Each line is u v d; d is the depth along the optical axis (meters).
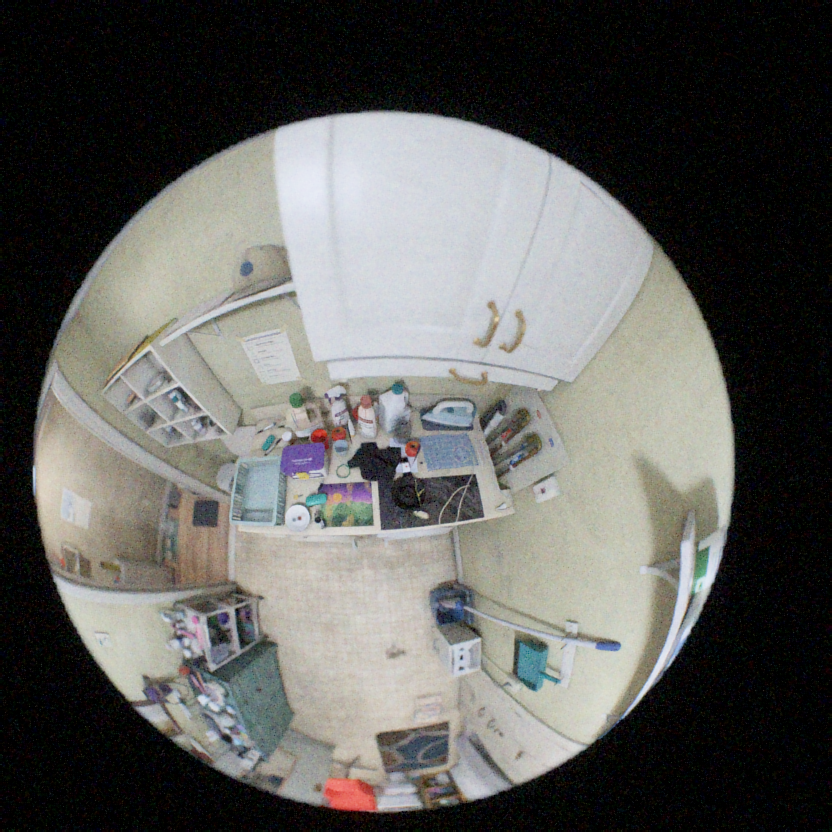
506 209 0.087
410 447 0.862
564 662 0.264
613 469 0.311
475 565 1.196
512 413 0.793
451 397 0.969
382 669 1.091
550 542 0.564
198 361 0.518
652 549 0.139
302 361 0.709
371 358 0.402
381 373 0.440
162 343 0.265
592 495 0.390
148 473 1.261
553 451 0.560
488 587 0.987
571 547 0.452
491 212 0.103
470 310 0.289
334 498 0.822
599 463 0.365
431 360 0.409
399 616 1.328
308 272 0.207
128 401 0.399
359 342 0.359
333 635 1.226
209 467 1.270
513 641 0.617
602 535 0.329
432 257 0.197
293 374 0.761
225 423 0.762
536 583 0.595
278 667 1.002
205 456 1.223
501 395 0.879
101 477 0.547
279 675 0.905
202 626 0.562
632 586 0.166
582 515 0.425
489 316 0.293
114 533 0.618
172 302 0.268
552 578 0.511
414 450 0.859
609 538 0.300
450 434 0.977
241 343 0.551
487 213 0.107
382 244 0.178
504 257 0.172
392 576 1.480
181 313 0.327
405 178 0.070
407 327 0.333
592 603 0.288
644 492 0.199
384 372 0.438
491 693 0.558
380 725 0.740
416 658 1.144
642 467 0.209
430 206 0.114
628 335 0.168
